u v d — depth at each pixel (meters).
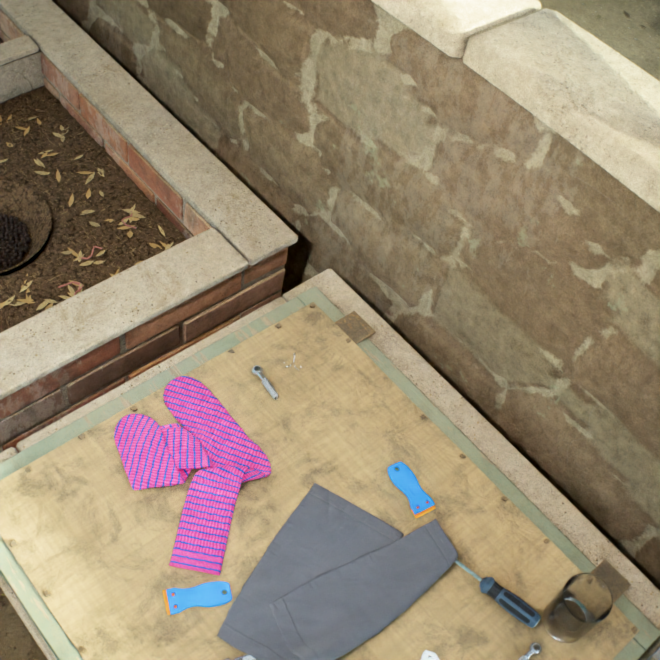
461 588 1.332
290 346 1.579
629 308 1.316
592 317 1.388
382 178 1.636
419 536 1.361
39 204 1.940
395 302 1.811
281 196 1.957
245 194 1.845
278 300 1.683
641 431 1.404
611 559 1.422
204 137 2.115
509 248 1.473
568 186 1.298
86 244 1.871
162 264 1.700
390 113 1.540
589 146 1.207
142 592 1.265
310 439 1.465
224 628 1.246
